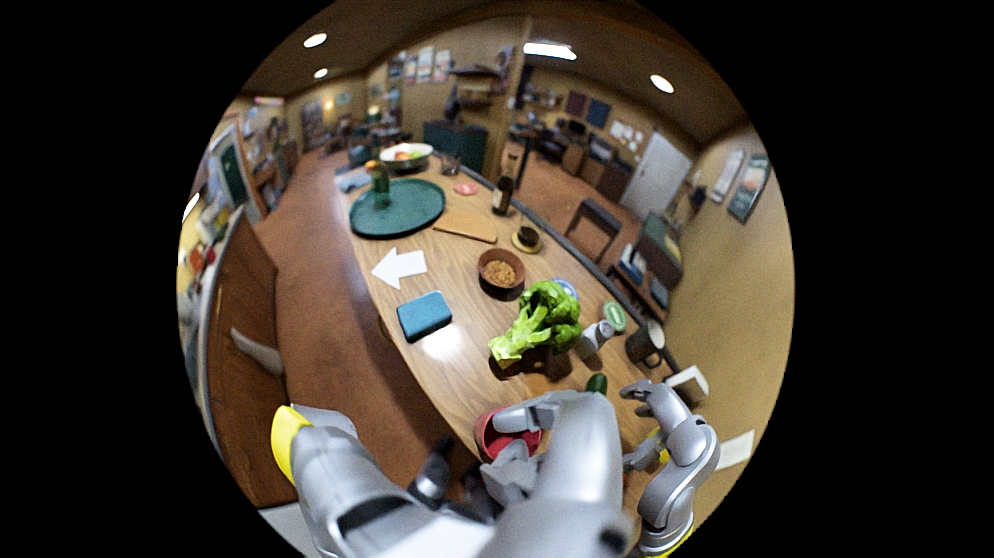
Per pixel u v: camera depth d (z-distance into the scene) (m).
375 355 1.126
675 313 0.762
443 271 0.448
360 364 1.064
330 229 1.690
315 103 2.603
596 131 3.215
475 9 0.586
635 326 0.457
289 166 2.351
